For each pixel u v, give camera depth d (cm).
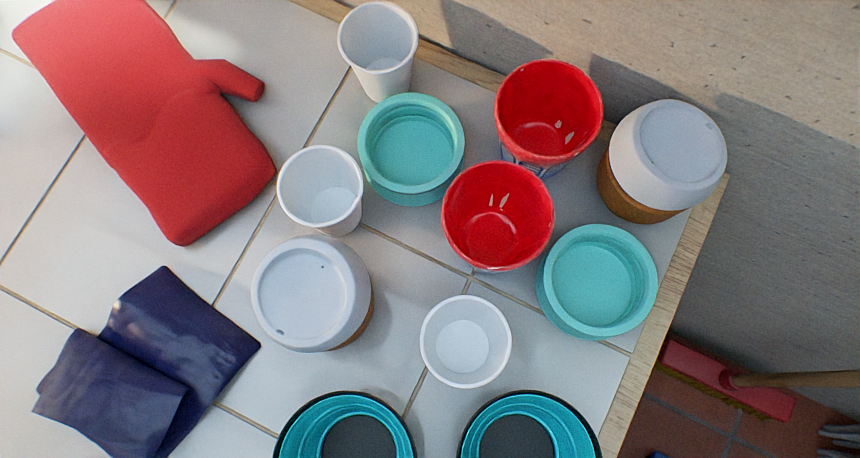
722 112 52.9
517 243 58.2
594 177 60.4
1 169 61.1
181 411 54.5
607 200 54.7
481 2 54.6
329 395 47.2
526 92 56.8
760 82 47.3
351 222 55.7
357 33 57.7
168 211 57.3
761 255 75.6
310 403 47.0
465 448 48.0
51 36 61.0
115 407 51.7
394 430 51.3
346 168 54.6
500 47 59.9
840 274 70.4
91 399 51.7
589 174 60.5
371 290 49.4
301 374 56.2
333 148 52.1
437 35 63.3
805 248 68.6
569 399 55.5
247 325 57.3
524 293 57.8
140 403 52.0
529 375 56.0
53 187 60.7
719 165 48.1
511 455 54.2
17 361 56.7
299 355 56.6
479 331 56.3
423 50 64.1
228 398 55.7
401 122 61.5
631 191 49.0
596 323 56.6
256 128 61.9
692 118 49.5
